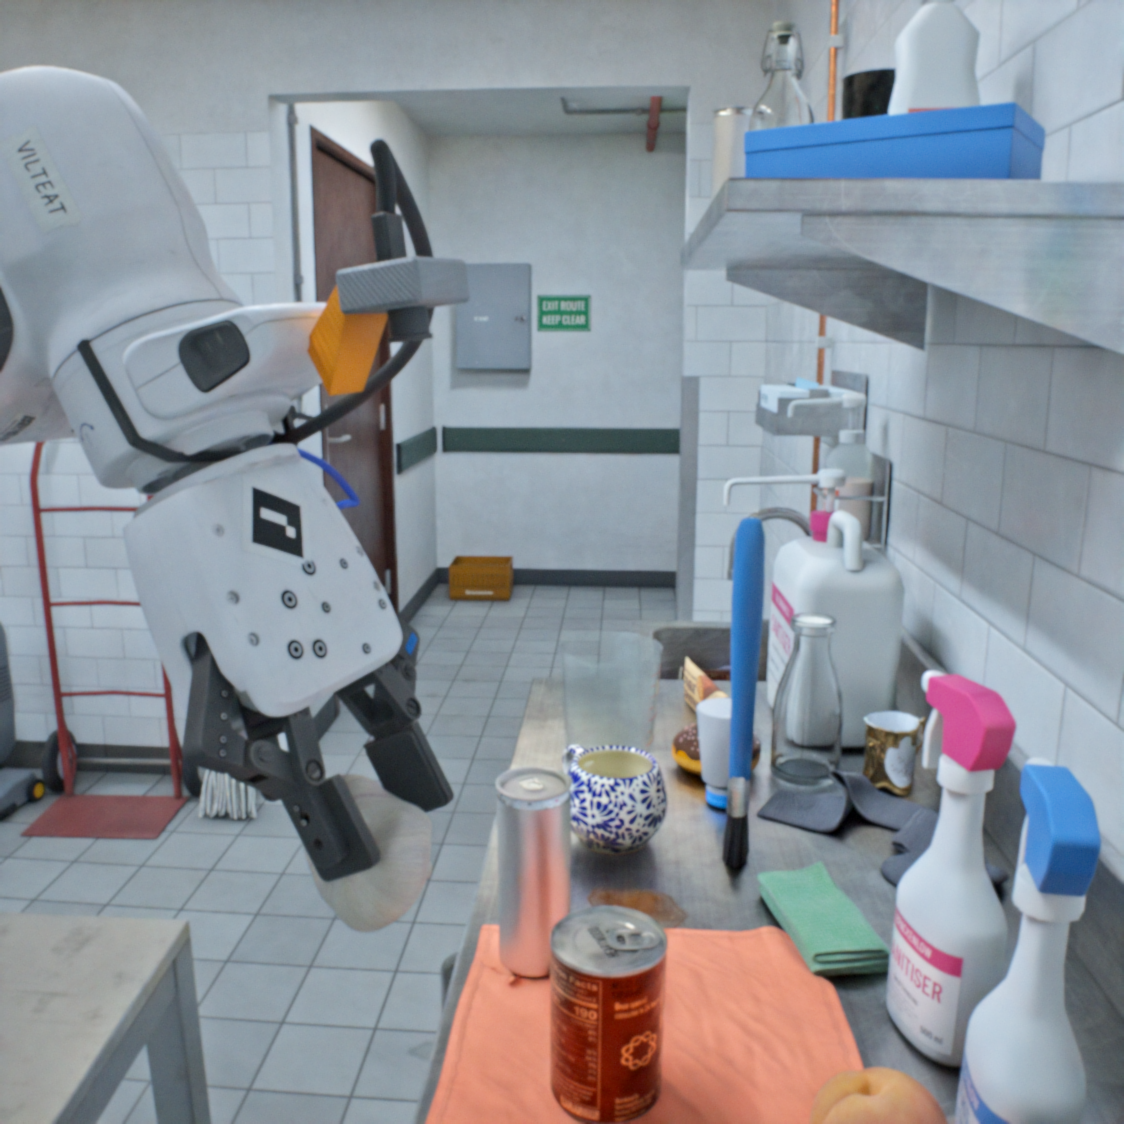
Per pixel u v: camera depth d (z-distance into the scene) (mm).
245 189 2868
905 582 1415
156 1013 848
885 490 1495
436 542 5843
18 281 399
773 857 968
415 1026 2067
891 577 1179
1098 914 764
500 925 784
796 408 1655
